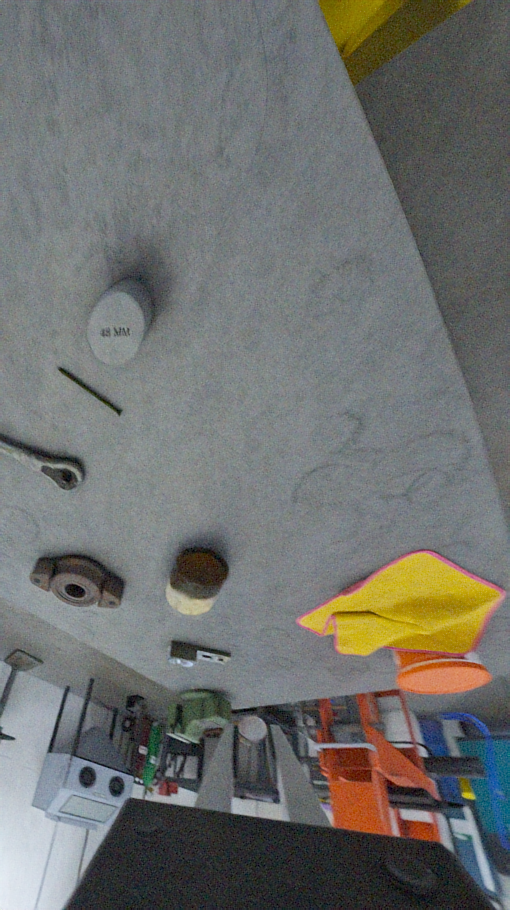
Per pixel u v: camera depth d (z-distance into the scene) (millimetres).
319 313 219
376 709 1194
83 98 163
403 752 1086
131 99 160
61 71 156
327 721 840
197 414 306
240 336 244
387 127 484
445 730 2450
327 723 836
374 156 156
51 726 3750
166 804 72
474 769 930
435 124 468
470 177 500
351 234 182
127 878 53
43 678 3843
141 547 490
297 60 138
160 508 419
